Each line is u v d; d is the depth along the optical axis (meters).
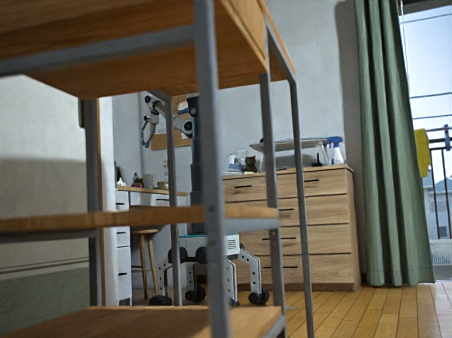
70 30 0.816
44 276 1.565
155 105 2.818
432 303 2.333
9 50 0.889
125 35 0.849
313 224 2.940
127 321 0.972
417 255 2.996
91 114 1.244
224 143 3.677
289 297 2.757
